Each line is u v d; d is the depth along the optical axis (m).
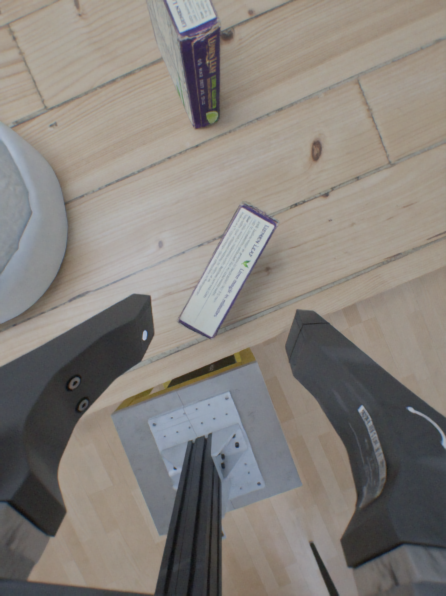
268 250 0.204
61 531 1.006
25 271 0.170
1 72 0.197
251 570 1.016
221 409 0.485
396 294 0.956
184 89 0.166
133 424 0.497
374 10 0.194
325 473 0.994
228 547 1.010
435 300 0.957
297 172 0.201
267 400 0.495
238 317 0.207
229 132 0.199
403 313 0.960
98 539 1.008
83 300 0.206
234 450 0.481
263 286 0.206
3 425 0.050
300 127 0.199
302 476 0.995
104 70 0.196
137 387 0.210
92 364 0.077
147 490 0.505
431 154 0.200
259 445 0.500
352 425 0.072
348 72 0.197
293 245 0.204
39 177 0.173
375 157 0.200
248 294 0.206
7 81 0.197
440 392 0.977
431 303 0.958
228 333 0.208
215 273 0.133
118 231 0.203
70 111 0.198
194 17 0.127
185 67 0.143
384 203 0.202
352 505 1.001
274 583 1.019
